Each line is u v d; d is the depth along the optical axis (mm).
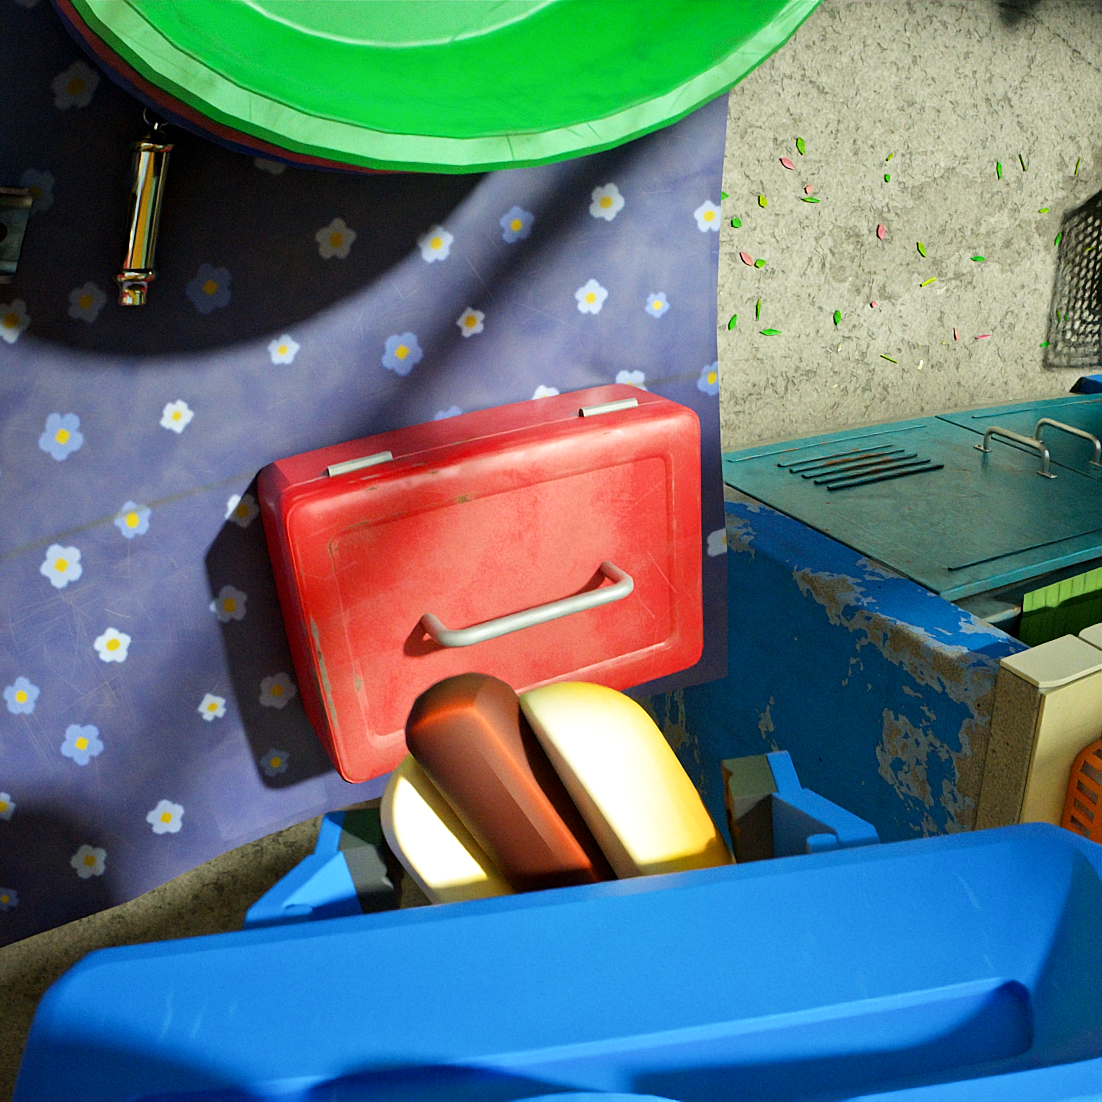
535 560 459
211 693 452
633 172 448
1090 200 1616
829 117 1253
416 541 417
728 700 1250
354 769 451
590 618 495
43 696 393
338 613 409
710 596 621
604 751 192
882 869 184
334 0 274
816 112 1238
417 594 430
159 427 374
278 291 377
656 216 469
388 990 159
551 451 434
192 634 431
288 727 488
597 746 192
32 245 295
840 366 1503
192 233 339
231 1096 143
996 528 1180
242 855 1286
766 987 162
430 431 440
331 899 200
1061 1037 152
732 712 1252
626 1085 149
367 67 285
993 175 1470
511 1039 152
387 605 424
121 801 444
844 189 1334
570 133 288
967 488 1286
